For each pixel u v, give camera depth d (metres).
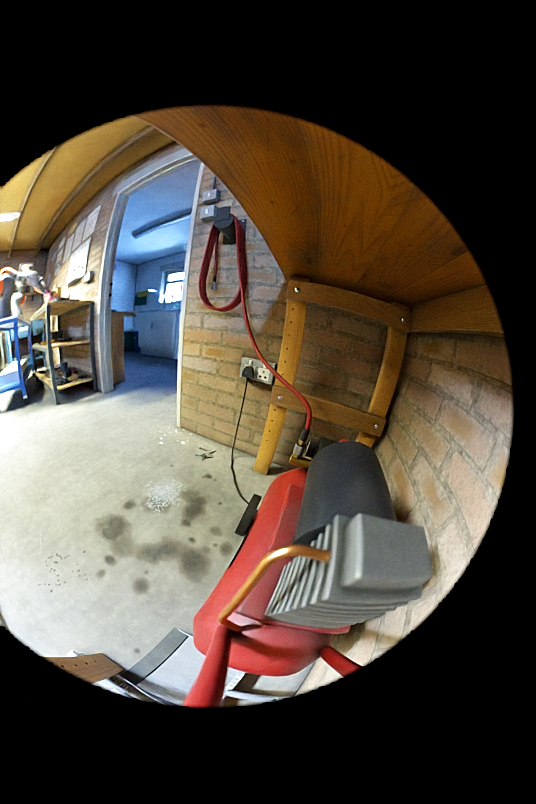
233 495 0.693
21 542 0.278
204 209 0.558
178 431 1.103
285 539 0.221
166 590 0.325
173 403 1.470
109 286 1.213
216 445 1.007
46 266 1.869
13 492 0.436
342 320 0.536
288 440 0.813
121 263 3.188
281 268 0.450
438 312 0.156
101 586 0.283
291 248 0.301
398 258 0.139
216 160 0.075
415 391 0.320
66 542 0.371
